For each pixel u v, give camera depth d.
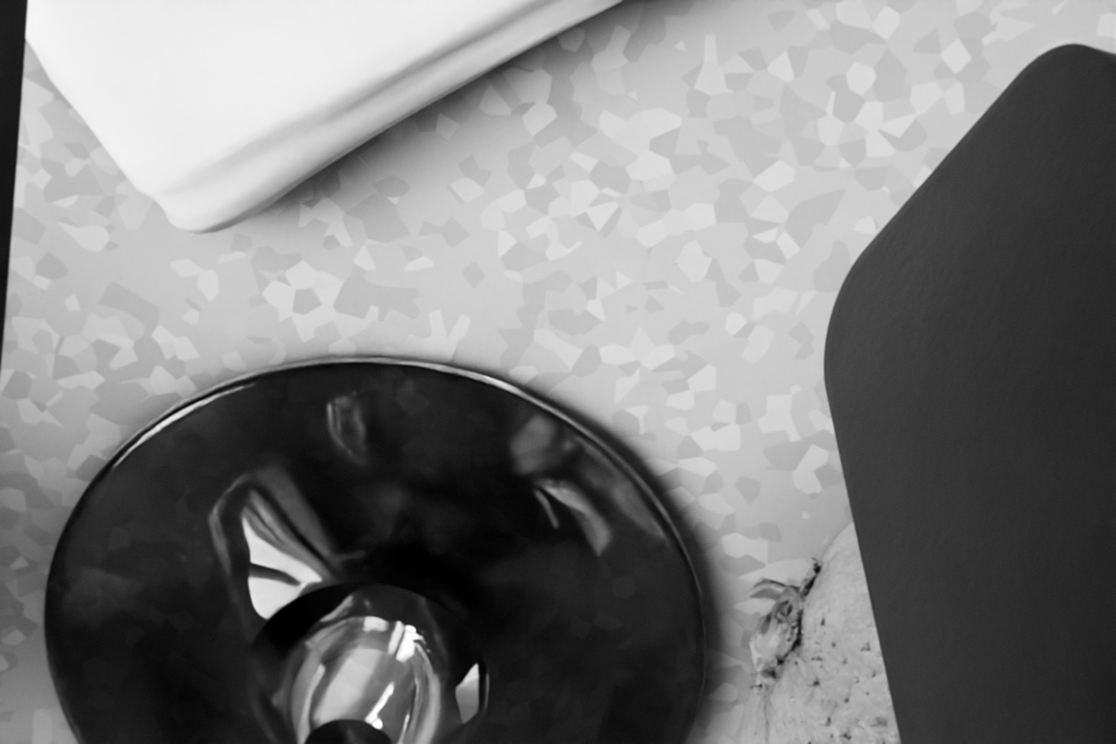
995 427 0.093
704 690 0.262
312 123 0.223
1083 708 0.085
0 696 0.266
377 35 0.219
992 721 0.089
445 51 0.220
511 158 0.236
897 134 0.233
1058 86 0.095
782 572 0.255
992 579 0.091
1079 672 0.085
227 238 0.241
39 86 0.235
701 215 0.238
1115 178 0.090
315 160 0.227
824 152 0.234
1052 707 0.086
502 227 0.239
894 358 0.101
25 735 0.268
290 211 0.239
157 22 0.221
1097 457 0.087
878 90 0.231
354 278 0.242
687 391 0.246
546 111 0.234
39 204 0.240
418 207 0.238
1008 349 0.094
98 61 0.223
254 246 0.241
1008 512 0.091
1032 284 0.093
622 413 0.248
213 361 0.247
